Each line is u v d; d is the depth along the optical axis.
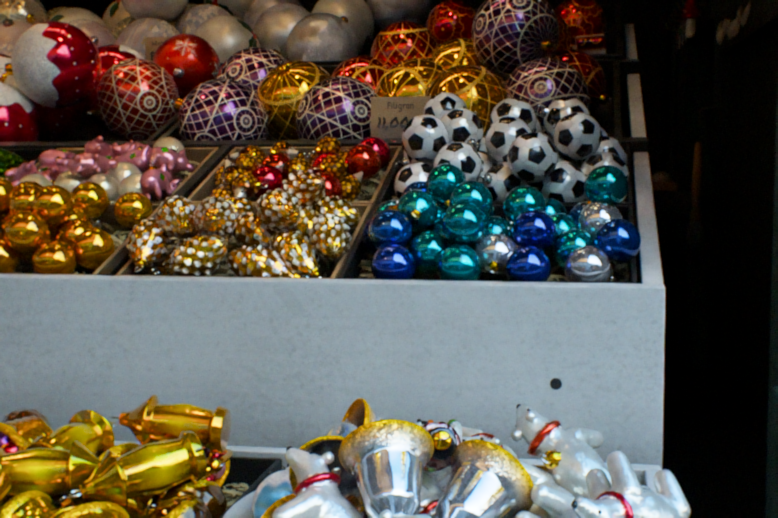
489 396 0.649
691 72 2.270
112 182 0.843
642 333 0.629
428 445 0.496
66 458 0.558
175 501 0.535
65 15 1.322
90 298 0.689
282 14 1.259
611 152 0.814
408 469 0.481
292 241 0.709
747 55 1.234
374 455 0.483
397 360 0.657
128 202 0.796
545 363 0.641
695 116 2.157
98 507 0.518
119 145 0.957
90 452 0.566
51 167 0.886
